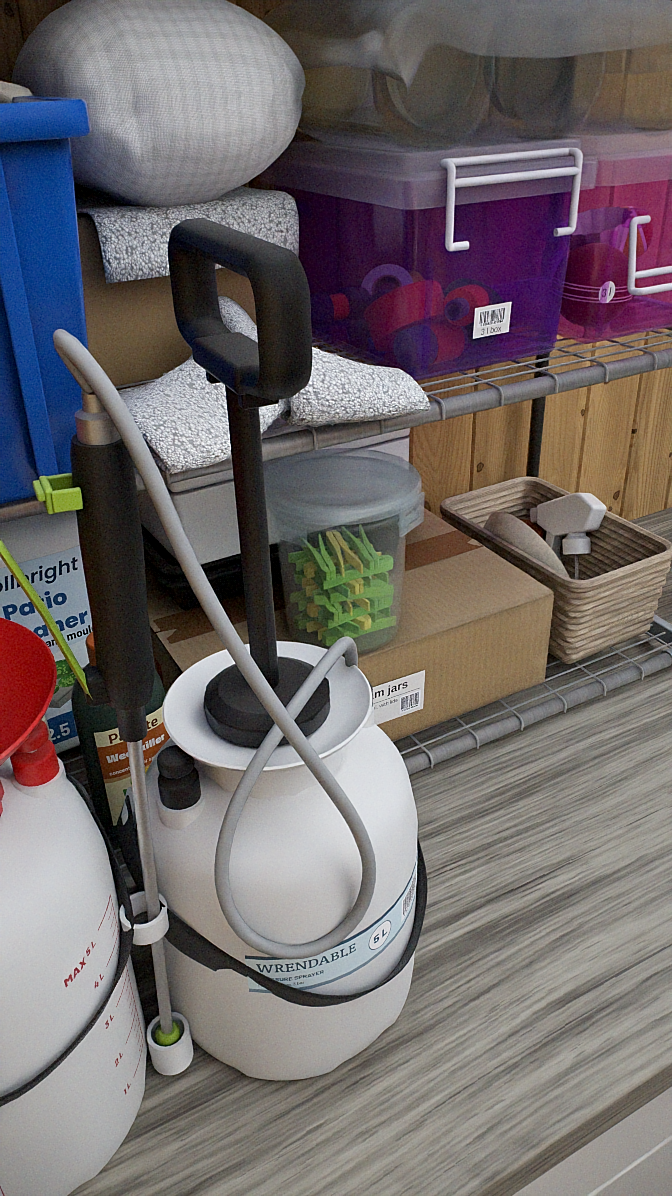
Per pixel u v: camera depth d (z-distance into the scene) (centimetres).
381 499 95.8
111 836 81.6
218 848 52.9
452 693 92.7
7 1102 50.9
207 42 61.7
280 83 65.0
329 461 90.2
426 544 103.1
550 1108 63.2
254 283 40.0
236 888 55.4
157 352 76.7
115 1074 58.3
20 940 48.0
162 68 59.8
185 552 42.7
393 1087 64.8
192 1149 61.5
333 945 56.8
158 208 69.1
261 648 56.4
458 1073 65.5
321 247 96.7
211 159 64.4
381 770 61.0
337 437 68.0
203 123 62.1
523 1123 62.3
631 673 101.7
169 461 58.7
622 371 79.8
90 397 40.0
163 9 61.5
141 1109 64.0
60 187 48.3
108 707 74.3
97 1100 56.9
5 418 53.0
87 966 52.8
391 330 75.9
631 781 91.2
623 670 101.9
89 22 59.5
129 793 63.9
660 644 112.0
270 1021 60.9
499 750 95.8
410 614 90.3
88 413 40.3
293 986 59.0
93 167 63.8
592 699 102.9
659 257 121.2
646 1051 66.5
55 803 54.0
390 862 59.0
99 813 80.6
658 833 85.0
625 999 70.2
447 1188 58.9
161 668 89.8
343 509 93.8
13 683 52.2
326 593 82.3
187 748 55.4
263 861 55.3
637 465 137.3
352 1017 62.8
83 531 42.8
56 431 55.0
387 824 58.6
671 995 70.4
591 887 79.8
